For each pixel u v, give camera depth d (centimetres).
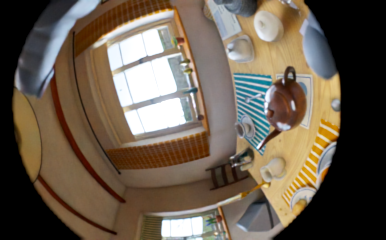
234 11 21.3
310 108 10.0
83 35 65.9
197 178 130.8
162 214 89.1
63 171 43.7
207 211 86.8
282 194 14.0
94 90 100.5
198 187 120.9
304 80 11.1
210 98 100.9
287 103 12.8
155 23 96.7
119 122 117.7
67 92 82.2
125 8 62.6
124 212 81.6
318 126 6.8
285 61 16.8
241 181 102.6
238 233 27.9
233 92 100.0
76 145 74.2
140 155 101.4
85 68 87.3
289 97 12.6
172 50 108.4
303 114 10.2
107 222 47.5
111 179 115.0
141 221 74.0
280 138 24.5
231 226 42.6
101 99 106.9
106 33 69.0
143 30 100.1
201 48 88.8
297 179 9.8
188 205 93.5
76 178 56.6
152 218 82.4
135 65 109.2
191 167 123.4
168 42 460.0
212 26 82.3
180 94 121.4
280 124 15.1
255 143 43.0
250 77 38.5
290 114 12.6
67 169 50.8
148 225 68.8
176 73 492.1
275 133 20.8
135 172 125.1
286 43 13.4
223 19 37.6
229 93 100.2
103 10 68.0
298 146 14.4
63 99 74.2
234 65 49.1
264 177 23.6
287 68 12.0
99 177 87.2
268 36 15.1
